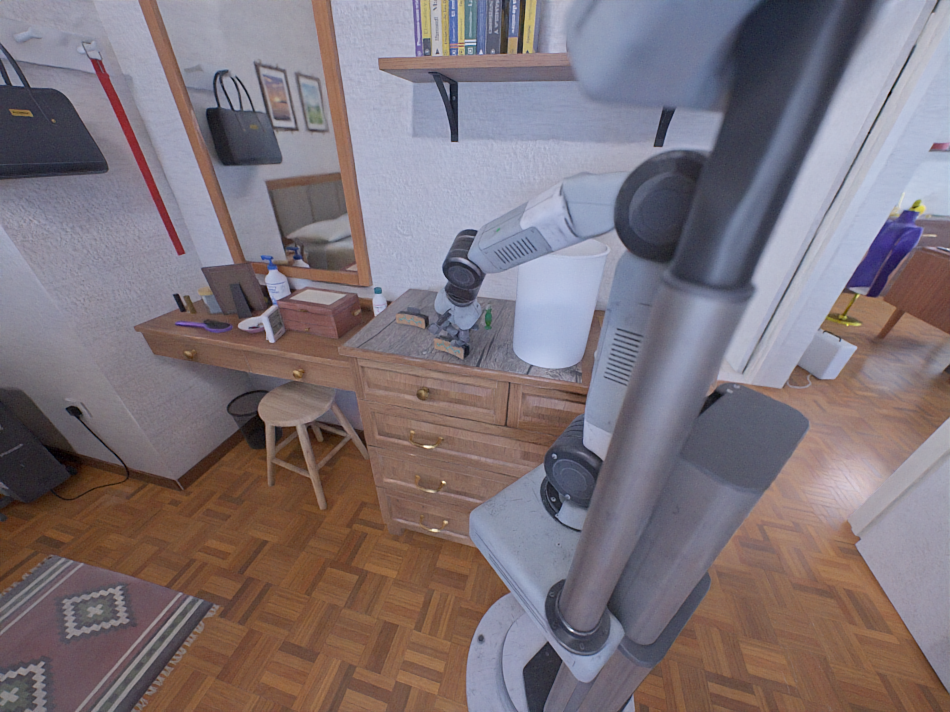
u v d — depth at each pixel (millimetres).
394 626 1136
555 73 787
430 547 1360
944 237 3455
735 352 2505
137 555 1310
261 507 1492
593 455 505
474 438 972
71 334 1135
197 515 1454
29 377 1362
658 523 385
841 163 1779
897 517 1253
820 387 2344
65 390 1344
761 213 175
